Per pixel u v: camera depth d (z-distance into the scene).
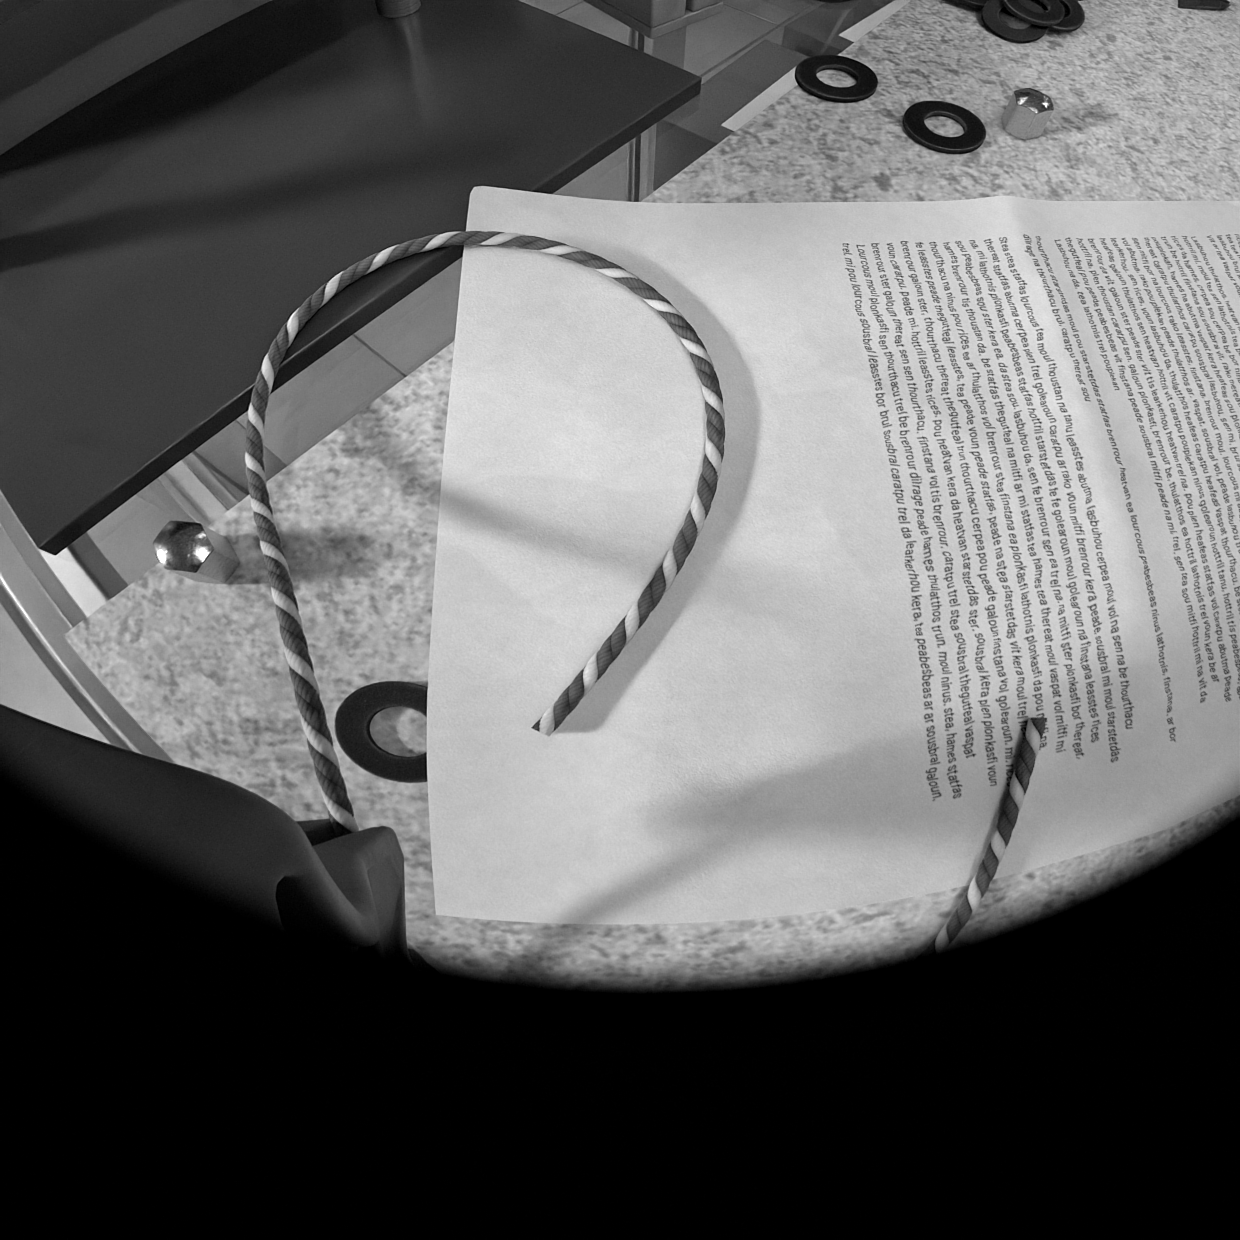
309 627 0.138
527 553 0.155
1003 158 0.244
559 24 0.278
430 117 0.241
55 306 0.185
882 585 0.149
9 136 0.235
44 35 0.227
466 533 0.157
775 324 0.198
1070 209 0.228
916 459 0.171
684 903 0.094
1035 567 0.150
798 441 0.175
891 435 0.176
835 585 0.150
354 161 0.227
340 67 0.260
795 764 0.120
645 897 0.096
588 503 0.164
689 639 0.141
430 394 0.182
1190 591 0.140
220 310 0.188
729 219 0.223
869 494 0.165
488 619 0.143
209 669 0.127
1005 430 0.176
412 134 0.236
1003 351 0.192
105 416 0.163
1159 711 0.116
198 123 0.239
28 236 0.203
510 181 0.223
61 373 0.170
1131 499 0.158
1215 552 0.146
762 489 0.167
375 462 0.169
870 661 0.136
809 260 0.213
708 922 0.091
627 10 0.284
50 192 0.216
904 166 0.240
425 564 0.152
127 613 0.133
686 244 0.216
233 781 0.108
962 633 0.140
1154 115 0.265
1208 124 0.264
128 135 0.235
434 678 0.130
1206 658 0.126
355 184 0.221
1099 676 0.127
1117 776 0.107
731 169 0.237
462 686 0.130
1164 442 0.170
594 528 0.159
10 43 0.217
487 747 0.120
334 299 0.192
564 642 0.140
